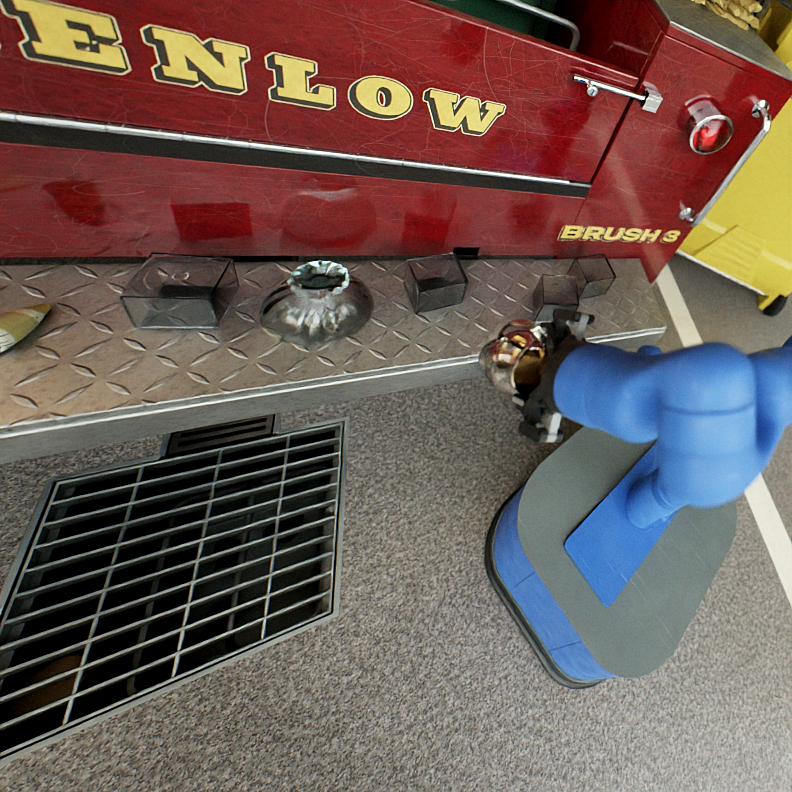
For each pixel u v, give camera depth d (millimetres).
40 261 908
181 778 628
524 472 1125
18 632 651
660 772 892
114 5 410
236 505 1015
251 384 585
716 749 963
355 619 812
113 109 469
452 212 784
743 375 271
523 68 630
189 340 581
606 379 331
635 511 889
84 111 460
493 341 504
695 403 257
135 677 759
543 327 505
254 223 639
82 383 506
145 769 619
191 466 924
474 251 889
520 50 608
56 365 505
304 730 707
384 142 627
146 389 530
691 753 937
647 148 872
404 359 705
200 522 792
